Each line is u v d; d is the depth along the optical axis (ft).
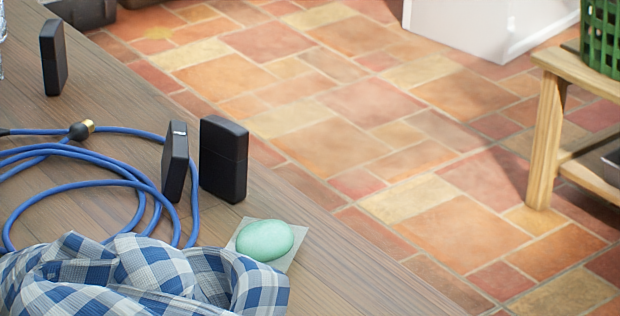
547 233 7.762
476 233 7.740
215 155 2.567
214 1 11.133
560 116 7.638
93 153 2.729
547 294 7.164
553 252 7.563
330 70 9.861
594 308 7.054
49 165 2.725
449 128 9.007
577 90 9.629
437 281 7.261
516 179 8.359
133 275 1.983
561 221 7.887
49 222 2.515
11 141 2.821
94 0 10.348
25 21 3.453
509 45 10.109
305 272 2.374
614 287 7.245
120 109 2.976
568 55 7.495
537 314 6.987
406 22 10.583
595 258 7.512
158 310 1.864
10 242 2.393
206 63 9.933
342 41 10.383
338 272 2.377
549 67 7.401
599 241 7.684
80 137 2.787
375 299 2.300
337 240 2.478
